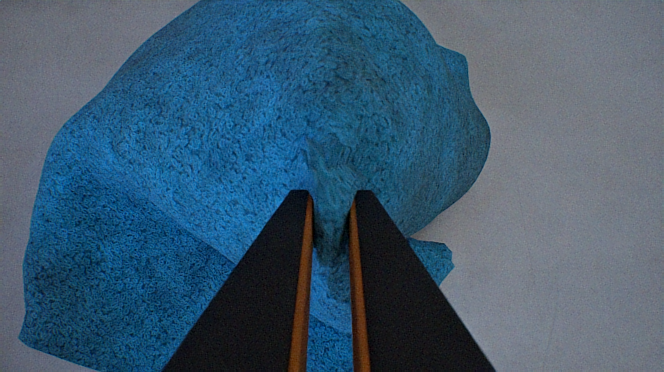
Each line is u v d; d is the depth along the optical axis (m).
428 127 0.128
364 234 0.080
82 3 0.201
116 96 0.133
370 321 0.061
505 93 0.217
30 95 0.182
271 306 0.063
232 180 0.109
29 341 0.140
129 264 0.158
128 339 0.150
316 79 0.099
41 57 0.188
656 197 0.208
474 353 0.055
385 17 0.126
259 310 0.062
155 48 0.160
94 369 0.144
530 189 0.200
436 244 0.179
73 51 0.191
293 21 0.116
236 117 0.108
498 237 0.189
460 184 0.165
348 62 0.105
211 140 0.111
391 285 0.067
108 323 0.150
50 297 0.145
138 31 0.200
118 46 0.195
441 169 0.145
